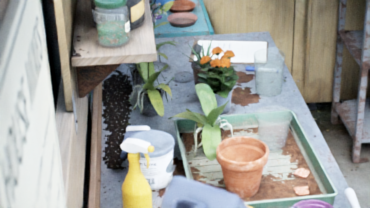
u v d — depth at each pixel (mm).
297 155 2306
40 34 1063
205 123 2289
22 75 863
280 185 2161
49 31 2122
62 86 1865
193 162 2290
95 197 1904
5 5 865
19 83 836
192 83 2795
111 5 1695
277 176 2205
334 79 4120
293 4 3965
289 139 2391
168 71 2896
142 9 1846
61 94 1825
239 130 2456
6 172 717
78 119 1866
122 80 2830
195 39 3177
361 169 3806
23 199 810
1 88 720
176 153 2348
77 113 1846
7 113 744
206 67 2733
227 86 2516
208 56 2532
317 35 4062
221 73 2540
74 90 1800
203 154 2331
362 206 3520
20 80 845
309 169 2229
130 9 1811
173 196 905
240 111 2586
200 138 2415
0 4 832
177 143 2403
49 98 1124
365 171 3788
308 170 2214
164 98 2691
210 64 2553
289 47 4079
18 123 810
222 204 876
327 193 2113
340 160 3888
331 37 4075
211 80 2506
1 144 700
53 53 2151
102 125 2524
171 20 3376
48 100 1109
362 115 3737
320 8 3990
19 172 795
